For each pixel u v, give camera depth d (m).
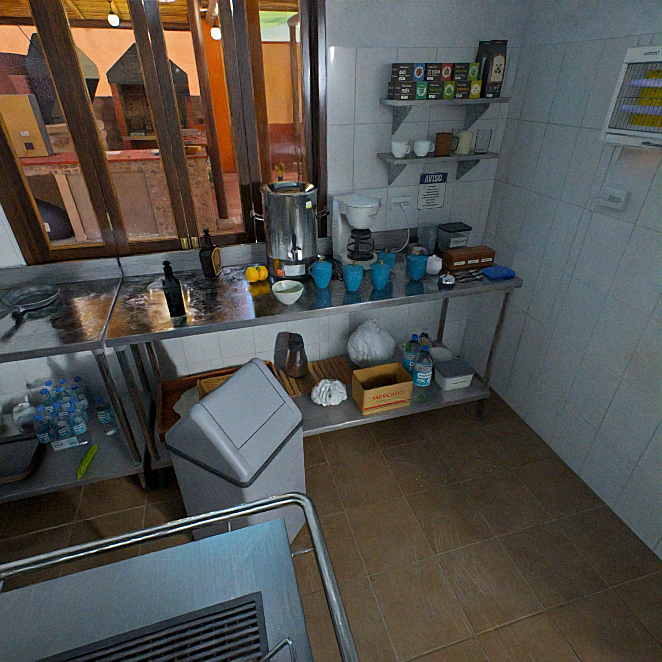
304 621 0.742
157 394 2.465
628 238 1.662
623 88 1.510
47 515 1.932
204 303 1.787
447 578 1.677
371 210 1.937
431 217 2.378
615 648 1.480
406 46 1.908
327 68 1.859
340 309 1.769
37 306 1.738
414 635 1.510
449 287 1.909
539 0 1.915
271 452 1.415
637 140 1.473
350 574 1.690
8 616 0.757
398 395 2.193
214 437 1.293
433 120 2.105
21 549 1.797
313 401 2.255
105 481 2.088
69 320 1.667
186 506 1.636
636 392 1.729
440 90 1.852
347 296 1.837
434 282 1.957
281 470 1.519
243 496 1.361
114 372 2.314
